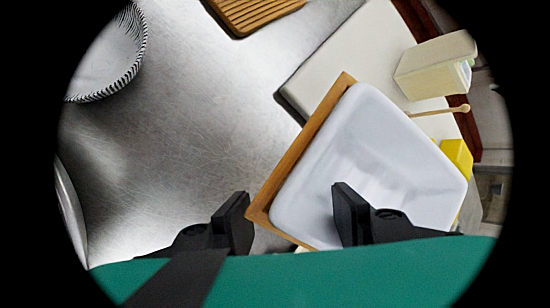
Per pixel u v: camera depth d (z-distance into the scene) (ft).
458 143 1.208
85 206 0.487
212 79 0.652
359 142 0.404
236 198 0.320
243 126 0.709
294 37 0.799
